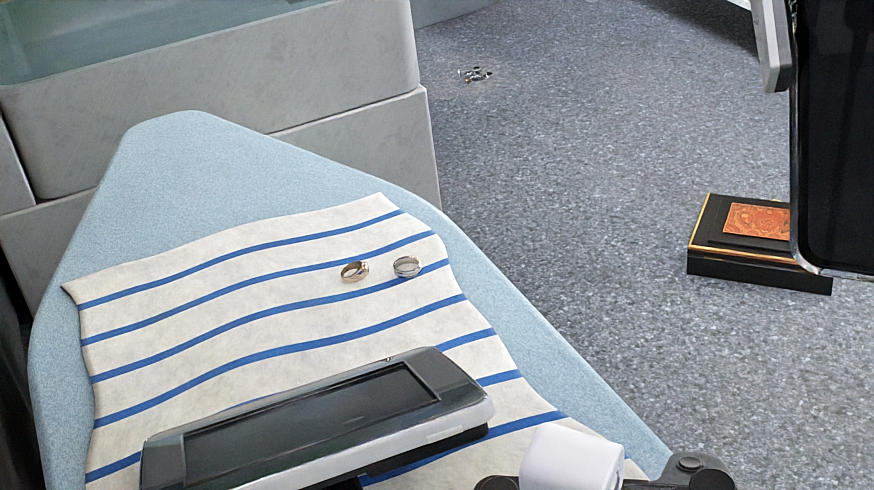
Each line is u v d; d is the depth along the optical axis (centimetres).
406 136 148.1
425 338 75.7
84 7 180.2
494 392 69.8
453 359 73.3
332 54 136.7
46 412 73.5
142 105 128.6
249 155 103.8
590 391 69.1
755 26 36.1
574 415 67.3
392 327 77.2
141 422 71.3
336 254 86.5
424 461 65.2
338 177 97.9
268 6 180.7
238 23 130.5
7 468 154.3
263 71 133.5
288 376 73.8
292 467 55.7
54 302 85.2
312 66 136.2
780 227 216.2
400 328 77.0
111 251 91.1
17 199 127.3
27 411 196.6
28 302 134.8
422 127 148.6
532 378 70.8
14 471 159.2
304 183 97.6
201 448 62.8
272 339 77.6
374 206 92.3
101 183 102.4
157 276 86.6
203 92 131.3
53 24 179.3
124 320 81.8
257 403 68.1
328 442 58.0
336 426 60.8
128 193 99.8
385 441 56.8
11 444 165.2
